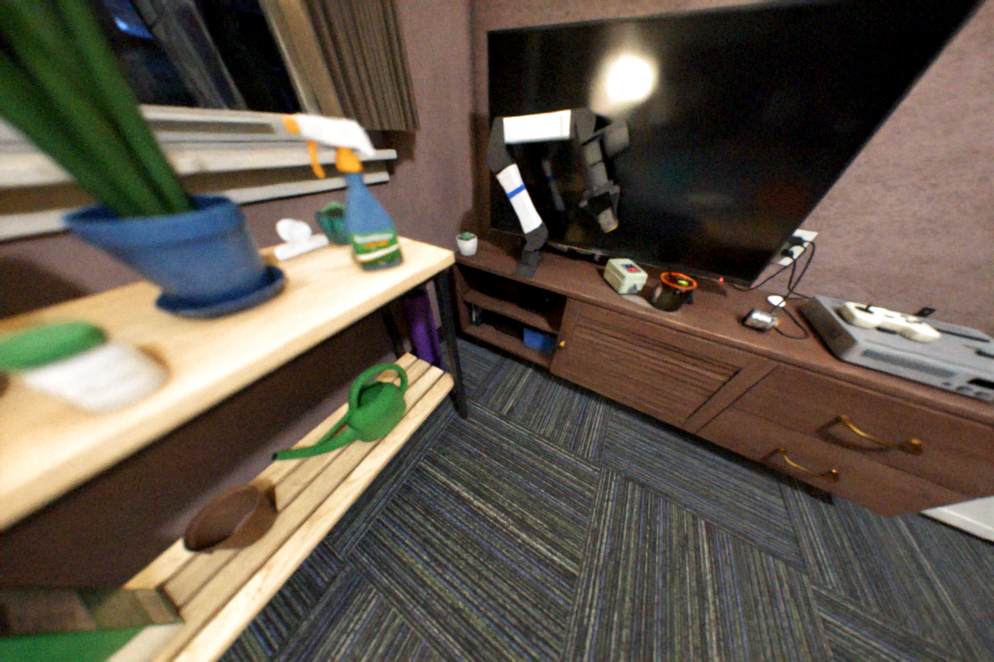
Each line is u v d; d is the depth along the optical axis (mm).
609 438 960
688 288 637
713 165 609
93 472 217
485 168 1119
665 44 538
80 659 323
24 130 214
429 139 856
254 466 700
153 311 332
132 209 273
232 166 442
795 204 581
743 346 619
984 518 703
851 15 425
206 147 490
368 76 549
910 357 512
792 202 581
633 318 715
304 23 437
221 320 324
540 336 1042
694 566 683
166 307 315
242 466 673
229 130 512
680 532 741
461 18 811
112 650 349
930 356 512
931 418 514
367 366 947
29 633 284
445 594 621
